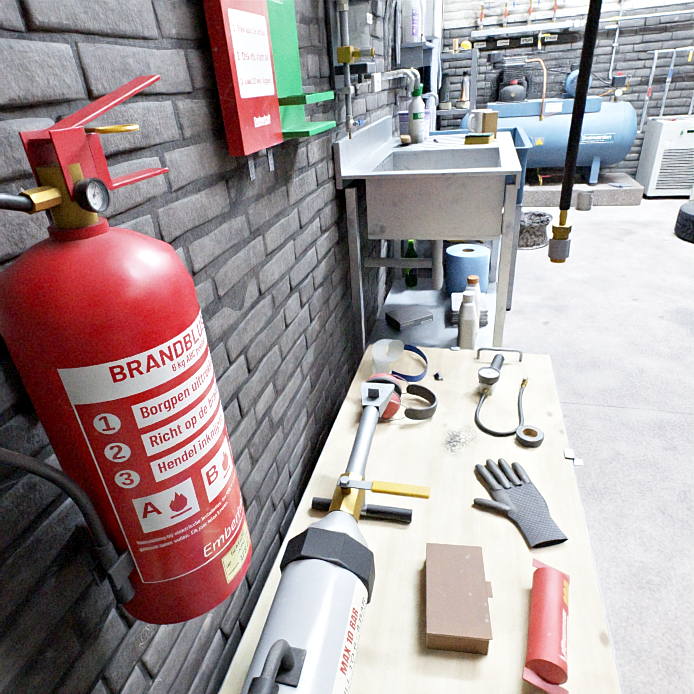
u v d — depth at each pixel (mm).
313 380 1374
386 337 1949
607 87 4423
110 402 391
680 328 2295
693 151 4056
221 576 531
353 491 831
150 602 508
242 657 752
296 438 1268
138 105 618
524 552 878
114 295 366
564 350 2194
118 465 419
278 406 1130
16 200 339
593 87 4447
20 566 491
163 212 678
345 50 1250
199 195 763
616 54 4296
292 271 1172
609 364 2069
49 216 505
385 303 2240
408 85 1439
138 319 377
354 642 636
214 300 829
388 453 1130
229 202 857
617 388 1916
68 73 512
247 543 577
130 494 436
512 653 730
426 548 852
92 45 542
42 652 528
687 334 2242
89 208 375
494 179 1384
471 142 1824
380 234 1541
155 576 488
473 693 687
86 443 407
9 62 449
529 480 1009
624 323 2376
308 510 997
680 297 2582
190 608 521
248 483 998
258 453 1037
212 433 474
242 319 934
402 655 738
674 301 2546
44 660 528
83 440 406
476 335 1870
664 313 2437
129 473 425
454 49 3789
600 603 787
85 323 361
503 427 1183
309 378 1340
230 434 918
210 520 495
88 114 392
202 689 864
